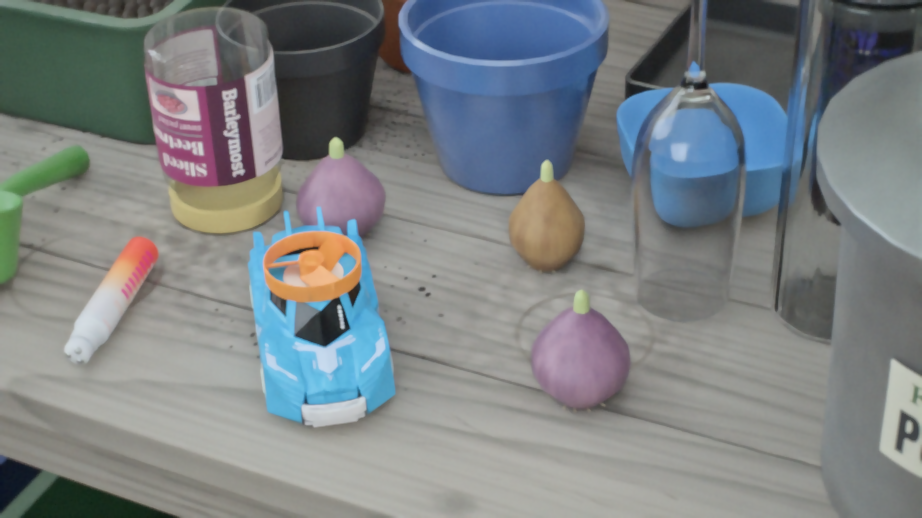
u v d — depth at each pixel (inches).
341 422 30.70
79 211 37.57
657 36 43.97
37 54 39.35
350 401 30.39
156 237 36.57
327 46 40.52
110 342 33.37
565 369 30.14
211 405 31.61
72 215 37.44
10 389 32.21
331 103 37.90
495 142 36.19
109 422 31.29
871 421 26.21
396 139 39.87
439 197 37.62
